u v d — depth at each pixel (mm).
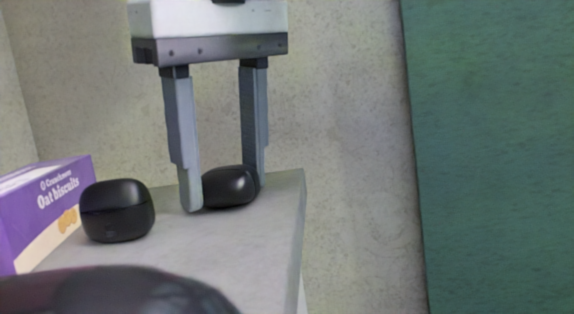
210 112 856
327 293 912
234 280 238
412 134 799
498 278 825
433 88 766
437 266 829
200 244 302
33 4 841
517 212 797
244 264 257
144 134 875
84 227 324
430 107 773
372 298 906
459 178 793
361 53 812
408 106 824
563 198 786
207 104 853
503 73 752
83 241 348
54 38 851
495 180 789
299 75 829
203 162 877
